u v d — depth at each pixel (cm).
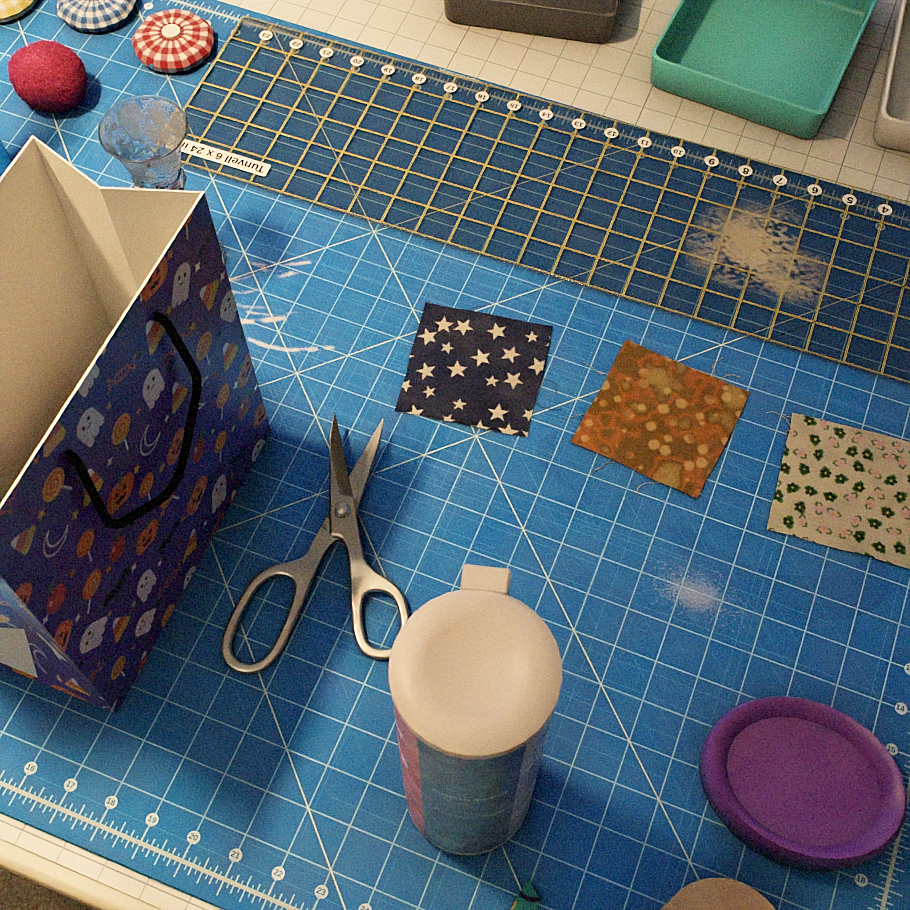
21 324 65.9
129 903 66.4
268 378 81.6
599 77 95.2
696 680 72.0
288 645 72.8
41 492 54.1
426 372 81.8
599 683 71.8
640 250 86.5
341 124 92.3
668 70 92.2
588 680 71.9
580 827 67.9
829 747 68.4
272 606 74.0
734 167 90.6
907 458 79.0
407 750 53.4
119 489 61.4
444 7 96.9
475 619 50.5
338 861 67.0
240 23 97.2
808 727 68.9
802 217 88.4
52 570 57.5
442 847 66.2
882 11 98.8
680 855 67.3
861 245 86.9
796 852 64.7
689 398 81.0
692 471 78.4
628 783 69.1
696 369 82.2
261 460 78.7
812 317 84.3
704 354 82.8
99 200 60.7
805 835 66.1
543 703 48.8
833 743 68.5
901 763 69.8
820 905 66.1
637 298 84.9
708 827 68.0
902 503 77.4
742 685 71.9
